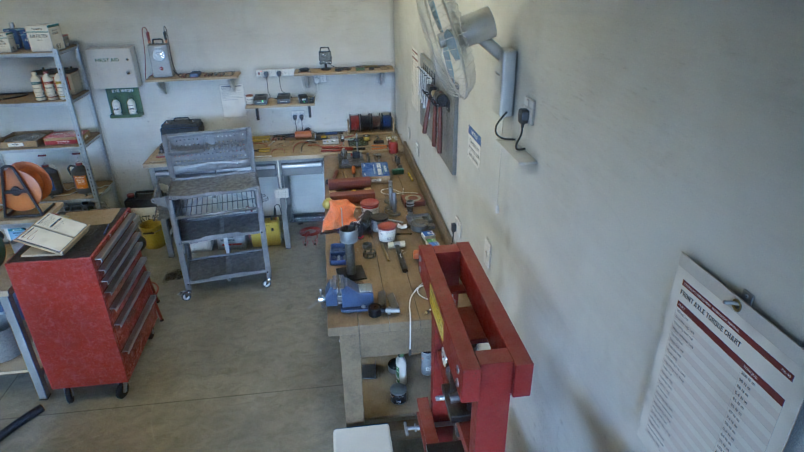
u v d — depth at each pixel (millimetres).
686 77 945
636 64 1095
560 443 1639
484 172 2259
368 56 4935
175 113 4942
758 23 781
